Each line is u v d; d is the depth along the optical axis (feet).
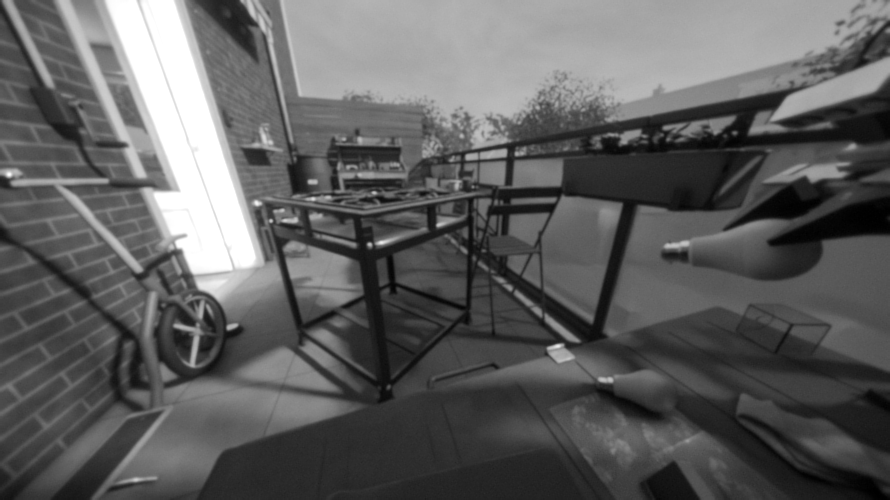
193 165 6.324
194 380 3.591
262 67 9.994
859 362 1.595
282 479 0.985
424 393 1.371
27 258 2.588
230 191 6.821
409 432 1.162
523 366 1.559
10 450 2.317
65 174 3.004
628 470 1.014
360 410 1.278
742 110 2.230
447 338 4.490
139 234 3.859
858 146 0.654
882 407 1.293
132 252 3.713
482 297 5.929
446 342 4.386
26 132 2.700
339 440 1.132
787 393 1.367
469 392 1.376
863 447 1.041
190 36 5.646
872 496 0.937
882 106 0.549
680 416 1.235
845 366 1.556
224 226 7.090
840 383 1.438
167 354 3.079
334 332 4.651
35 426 2.496
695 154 2.116
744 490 0.950
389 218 3.851
